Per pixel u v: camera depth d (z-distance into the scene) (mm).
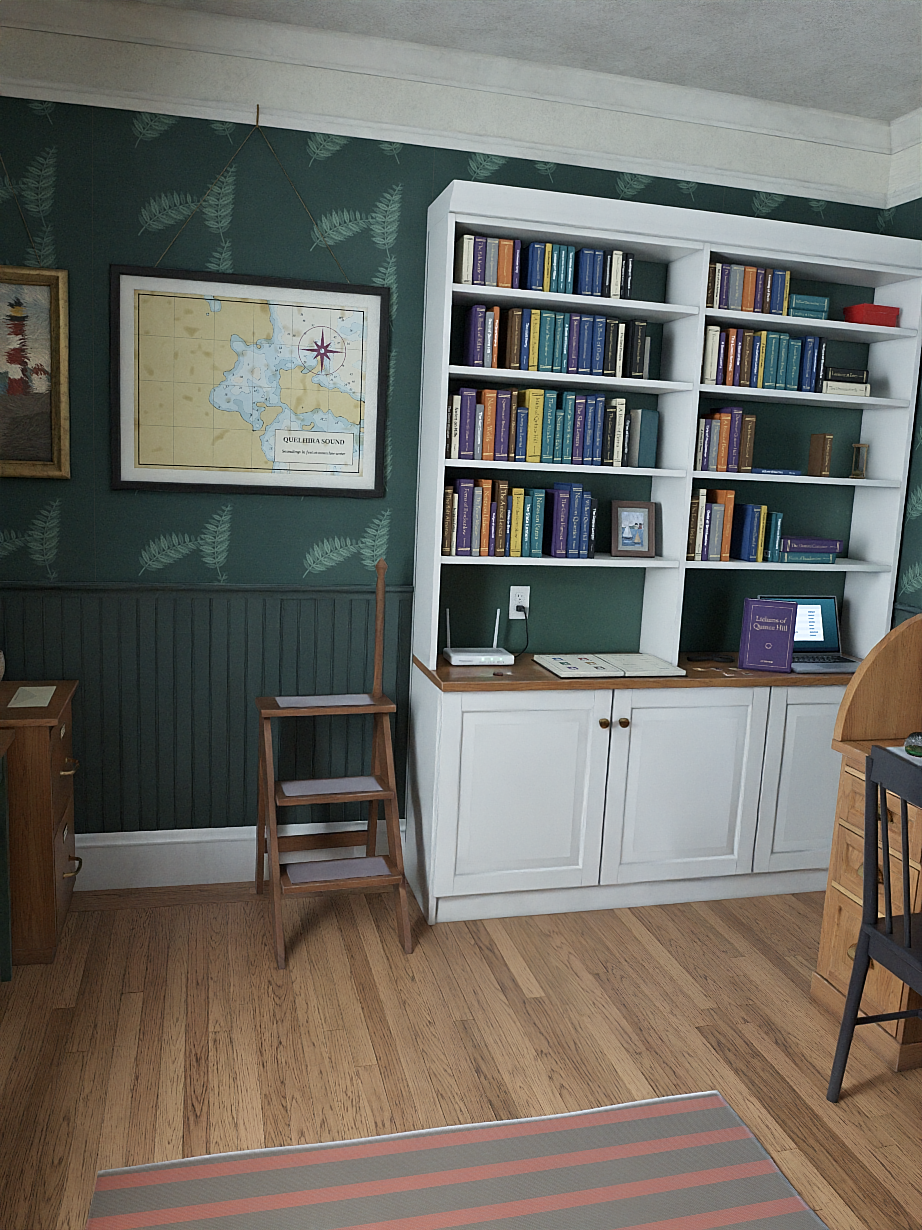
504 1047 2426
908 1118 2204
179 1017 2486
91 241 2872
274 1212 1842
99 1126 2062
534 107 3133
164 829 3219
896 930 2161
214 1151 2007
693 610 3537
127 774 3158
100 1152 1985
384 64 2972
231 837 3267
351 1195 1897
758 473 3263
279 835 3307
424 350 3137
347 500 3195
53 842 2676
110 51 2799
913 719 2629
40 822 2640
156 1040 2383
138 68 2825
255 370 3048
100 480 2992
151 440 3005
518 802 3043
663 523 3325
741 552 3355
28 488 2943
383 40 2919
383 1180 1942
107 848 3168
